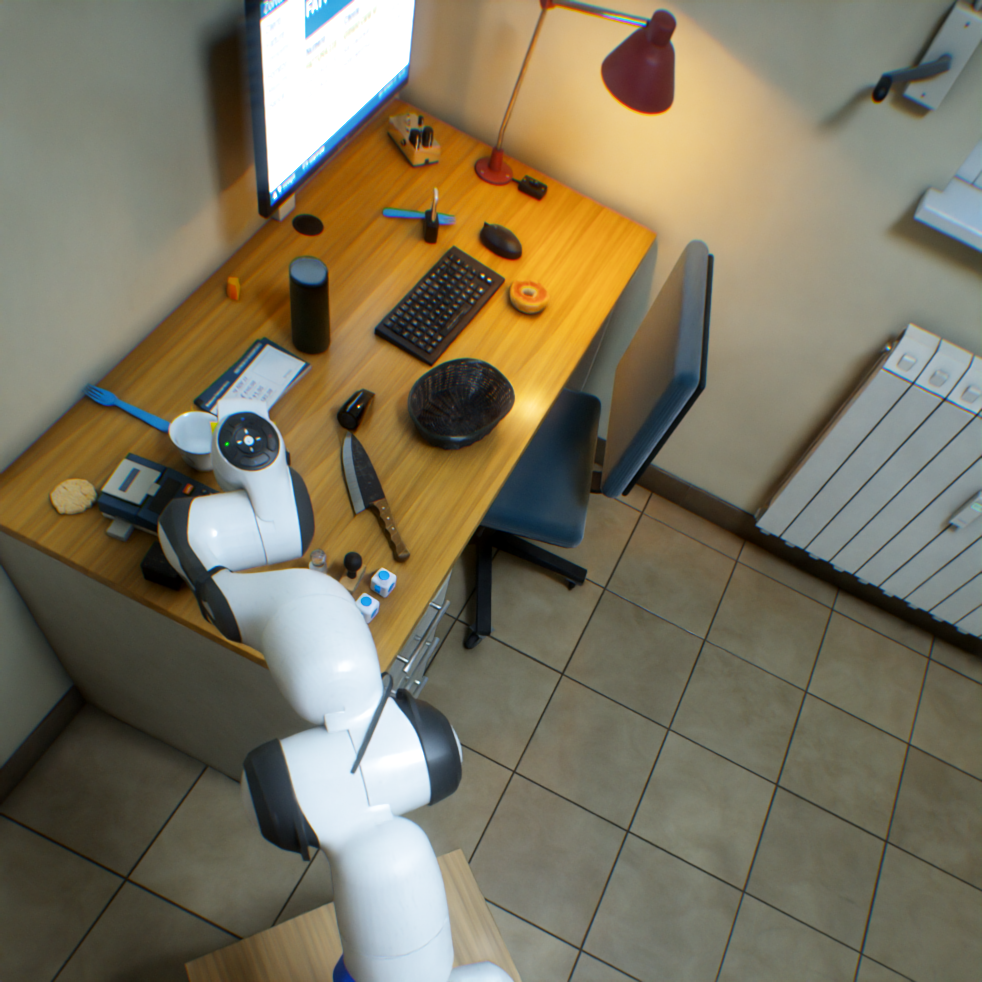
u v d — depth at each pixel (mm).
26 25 1006
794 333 1997
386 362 1588
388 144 1861
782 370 2085
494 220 1827
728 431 2296
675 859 2078
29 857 1781
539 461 1920
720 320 2049
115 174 1248
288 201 1681
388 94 1594
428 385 1537
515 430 1582
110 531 1302
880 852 2205
